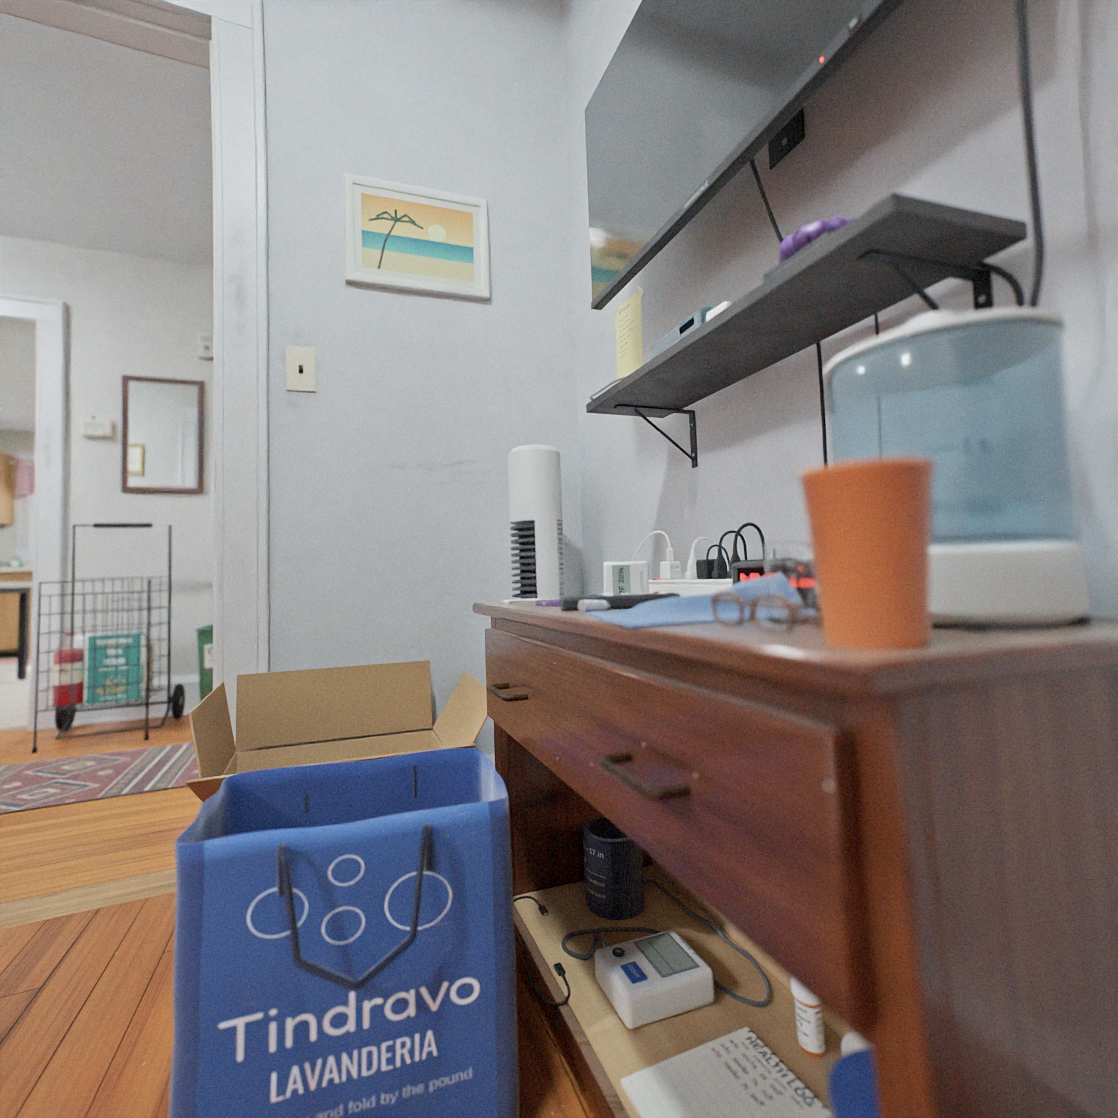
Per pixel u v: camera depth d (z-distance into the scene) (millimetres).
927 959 311
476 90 1652
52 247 3008
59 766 2210
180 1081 607
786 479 912
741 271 1006
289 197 1463
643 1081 683
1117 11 541
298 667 1394
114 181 2563
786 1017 781
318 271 1473
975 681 322
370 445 1486
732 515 1037
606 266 1118
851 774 338
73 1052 868
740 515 1016
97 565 2971
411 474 1516
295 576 1406
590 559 1608
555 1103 745
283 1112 625
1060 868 349
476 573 1555
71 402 2984
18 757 2378
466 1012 681
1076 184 564
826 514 354
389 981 660
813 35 642
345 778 881
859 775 340
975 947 323
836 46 612
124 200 2686
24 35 1915
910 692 309
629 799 563
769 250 941
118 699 2561
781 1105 653
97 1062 847
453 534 1541
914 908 312
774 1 698
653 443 1288
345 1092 642
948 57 677
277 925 637
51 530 2904
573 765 694
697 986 795
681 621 539
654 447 1285
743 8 748
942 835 322
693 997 792
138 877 1348
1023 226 571
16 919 1211
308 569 1417
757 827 393
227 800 827
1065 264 570
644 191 981
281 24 1487
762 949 391
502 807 713
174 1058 611
